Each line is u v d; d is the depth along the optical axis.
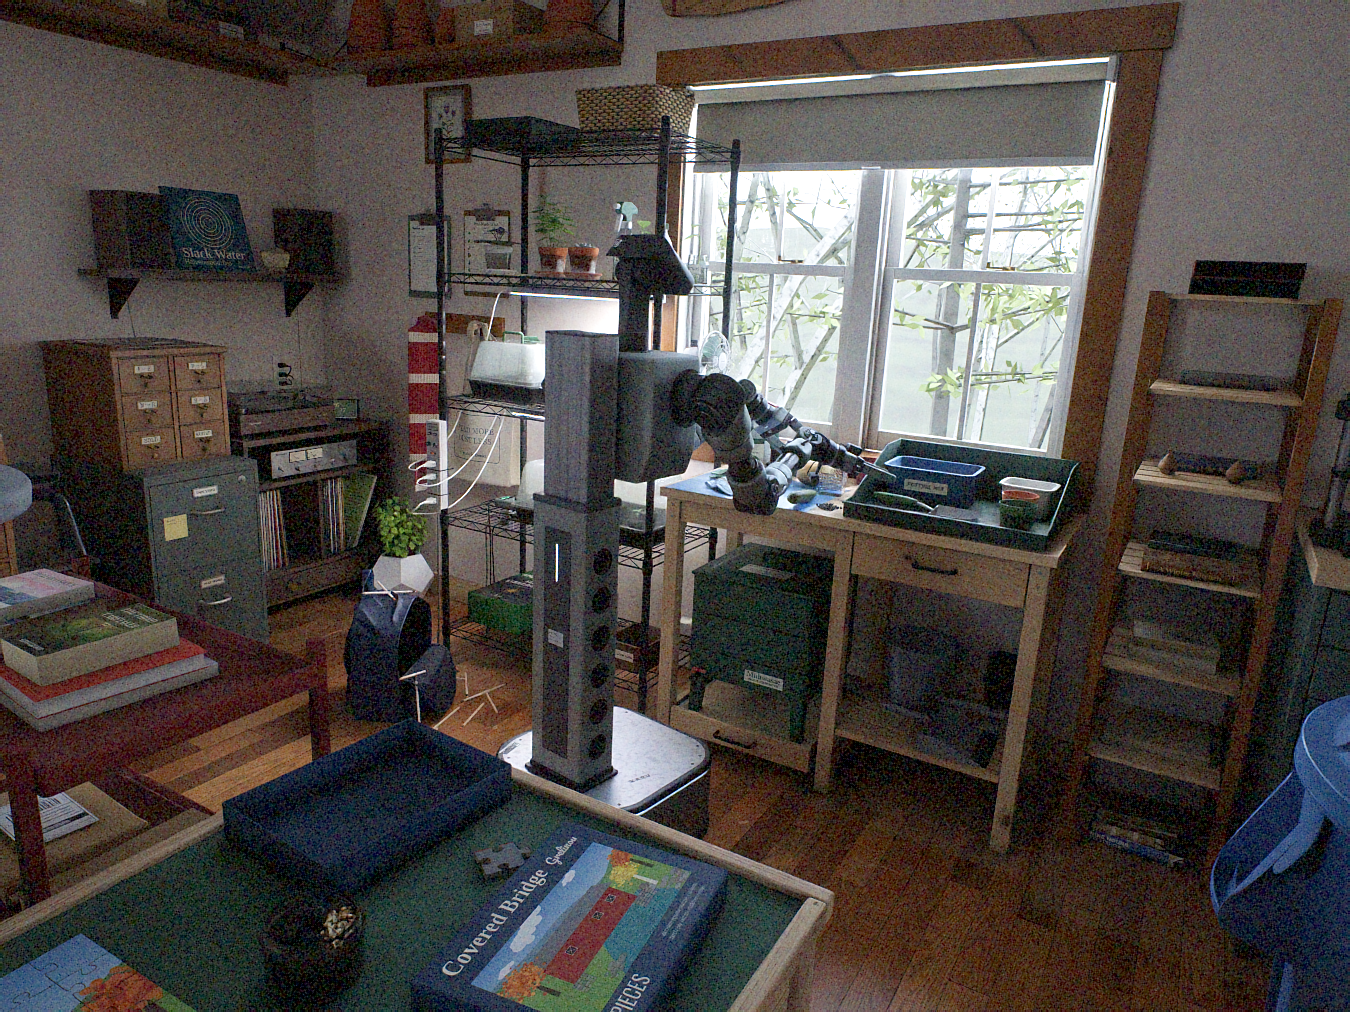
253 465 3.178
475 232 3.476
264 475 3.481
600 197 3.173
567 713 2.016
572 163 3.206
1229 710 2.420
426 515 3.915
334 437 3.802
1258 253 2.242
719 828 2.369
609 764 2.104
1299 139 2.160
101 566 3.086
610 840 0.968
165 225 3.174
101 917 0.873
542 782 1.123
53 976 0.791
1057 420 2.620
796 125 2.783
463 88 3.351
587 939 0.822
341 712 2.887
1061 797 2.593
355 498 3.916
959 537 2.227
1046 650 2.557
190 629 1.431
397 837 0.954
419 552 3.779
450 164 3.486
